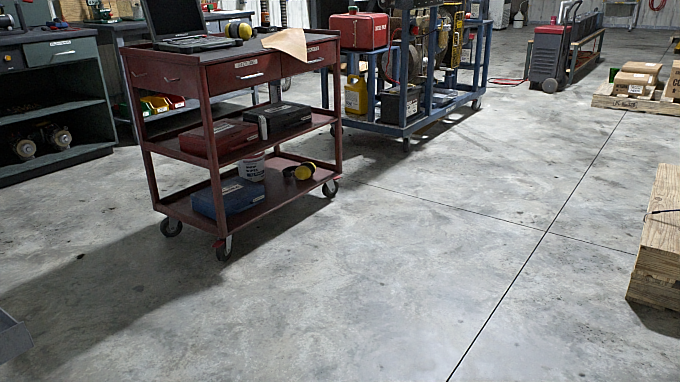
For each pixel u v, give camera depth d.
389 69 3.855
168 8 2.188
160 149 2.219
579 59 6.107
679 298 1.855
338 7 6.529
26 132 3.745
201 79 1.878
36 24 3.515
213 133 1.988
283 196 2.545
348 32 3.410
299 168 2.703
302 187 2.646
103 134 3.700
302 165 2.720
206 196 2.356
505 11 10.016
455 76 4.347
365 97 3.688
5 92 3.567
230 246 2.289
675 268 1.825
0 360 0.885
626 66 4.891
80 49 3.246
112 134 3.621
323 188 2.856
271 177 2.781
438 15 3.985
